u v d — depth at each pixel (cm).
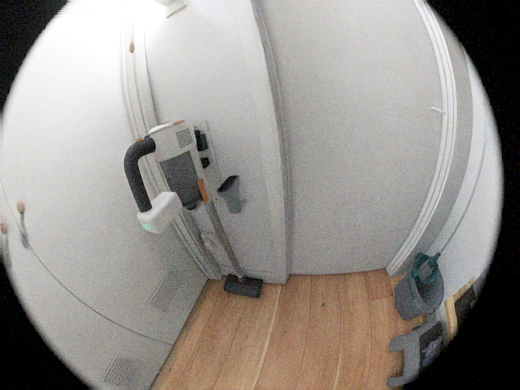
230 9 22.7
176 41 31.2
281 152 43.5
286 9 22.9
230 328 58.7
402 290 36.9
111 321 22.7
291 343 45.2
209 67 35.2
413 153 31.6
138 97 39.0
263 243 66.5
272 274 78.2
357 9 13.6
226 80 36.5
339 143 42.0
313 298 66.7
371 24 15.2
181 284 66.5
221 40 29.7
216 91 39.0
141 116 42.2
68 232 20.1
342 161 44.5
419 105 22.3
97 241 30.3
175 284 62.2
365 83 29.1
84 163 27.5
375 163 40.3
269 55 32.0
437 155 25.2
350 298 57.5
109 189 37.5
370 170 42.1
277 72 36.7
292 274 86.1
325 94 35.9
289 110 42.0
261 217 58.6
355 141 39.7
